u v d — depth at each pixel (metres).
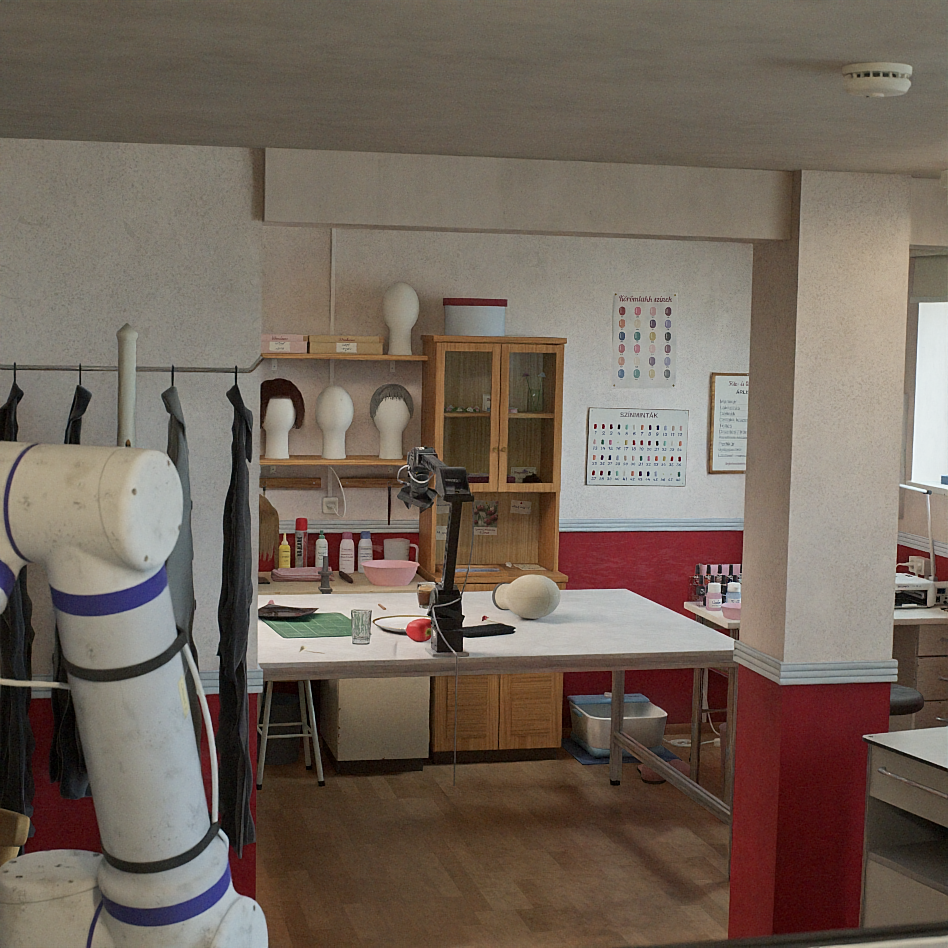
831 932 1.161
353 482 7.234
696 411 7.587
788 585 4.315
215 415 4.034
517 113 3.250
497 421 7.072
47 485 1.837
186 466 3.665
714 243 7.538
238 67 2.727
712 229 4.240
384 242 7.208
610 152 3.934
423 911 5.286
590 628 5.875
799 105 3.034
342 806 6.422
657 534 7.596
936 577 6.840
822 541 4.326
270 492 7.191
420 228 4.154
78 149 3.910
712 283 7.552
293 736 6.673
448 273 7.282
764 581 4.455
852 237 4.273
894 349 4.325
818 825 4.393
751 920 4.528
